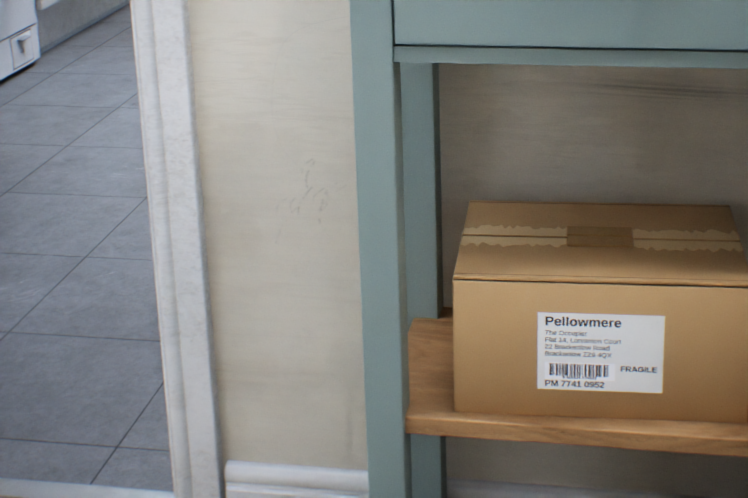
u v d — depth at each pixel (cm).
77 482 167.9
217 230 145.6
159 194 143.9
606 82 133.0
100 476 169.1
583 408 117.9
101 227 252.1
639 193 135.8
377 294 115.2
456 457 148.8
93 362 199.2
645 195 135.8
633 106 133.2
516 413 118.9
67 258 238.0
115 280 228.1
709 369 115.3
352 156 140.2
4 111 329.1
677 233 123.6
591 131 134.7
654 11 103.6
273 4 136.7
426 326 136.5
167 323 148.5
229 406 152.1
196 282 146.1
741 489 143.8
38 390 191.3
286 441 152.1
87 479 168.5
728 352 114.6
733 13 102.6
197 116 142.0
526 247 121.4
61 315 215.2
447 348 131.7
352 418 149.7
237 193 143.8
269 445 152.7
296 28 137.0
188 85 139.3
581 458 146.1
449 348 131.7
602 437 116.3
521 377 117.8
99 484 167.3
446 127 137.4
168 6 137.0
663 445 115.5
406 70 130.7
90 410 185.3
